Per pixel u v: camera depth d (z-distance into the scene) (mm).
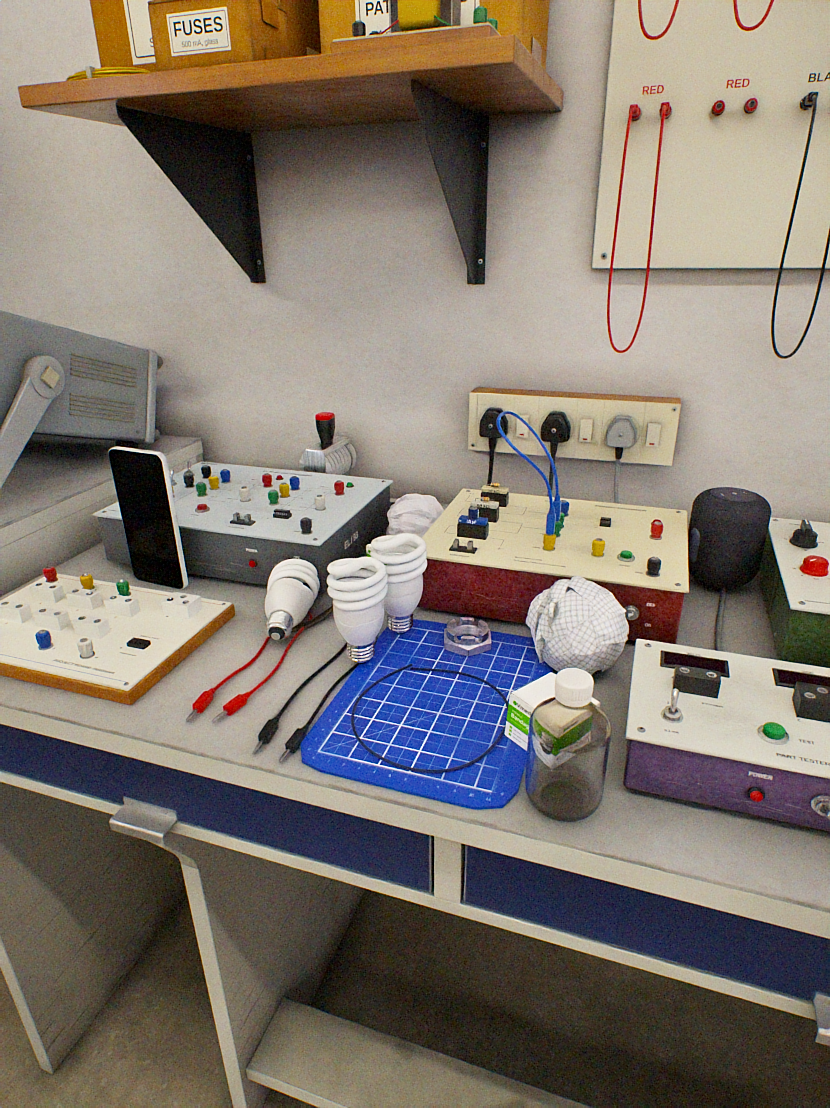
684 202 802
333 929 1160
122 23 780
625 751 552
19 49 1008
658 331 881
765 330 842
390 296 975
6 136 1071
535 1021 1077
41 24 982
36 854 936
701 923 484
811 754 465
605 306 890
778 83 732
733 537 745
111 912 1098
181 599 728
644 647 587
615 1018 1079
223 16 654
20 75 1023
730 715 503
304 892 1024
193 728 586
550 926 534
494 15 683
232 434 1155
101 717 601
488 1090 884
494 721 584
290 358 1064
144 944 1191
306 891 1030
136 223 1058
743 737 481
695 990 1117
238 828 613
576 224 863
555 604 626
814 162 748
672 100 767
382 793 515
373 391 1041
